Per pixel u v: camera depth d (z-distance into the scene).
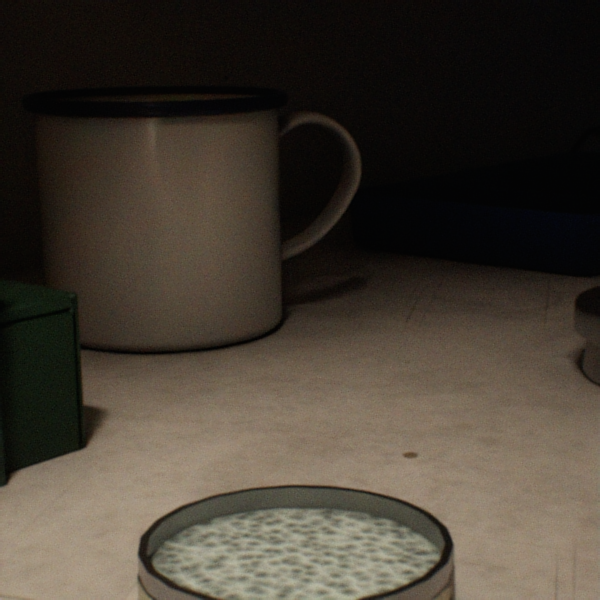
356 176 0.470
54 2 0.569
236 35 0.662
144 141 0.406
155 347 0.421
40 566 0.262
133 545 0.272
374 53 0.757
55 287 0.434
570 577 0.253
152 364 0.412
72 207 0.419
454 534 0.274
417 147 0.804
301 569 0.223
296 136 0.710
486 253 0.559
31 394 0.318
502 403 0.365
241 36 0.665
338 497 0.250
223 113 0.410
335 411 0.360
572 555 0.263
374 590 0.215
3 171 0.558
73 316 0.324
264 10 0.677
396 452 0.326
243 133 0.419
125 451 0.330
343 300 0.499
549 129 0.933
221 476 0.311
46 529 0.281
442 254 0.576
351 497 0.249
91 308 0.423
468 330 0.449
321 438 0.337
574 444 0.330
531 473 0.310
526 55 0.894
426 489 0.300
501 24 0.864
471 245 0.564
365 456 0.323
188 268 0.417
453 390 0.378
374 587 0.216
